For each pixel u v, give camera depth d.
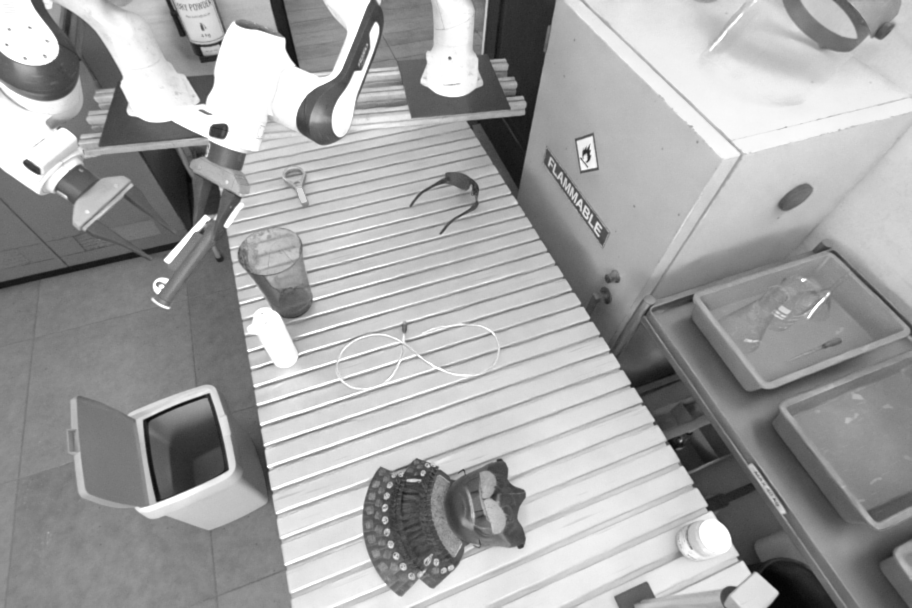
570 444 0.910
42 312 1.875
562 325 1.056
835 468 0.832
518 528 0.795
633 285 1.123
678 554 0.824
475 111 1.394
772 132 0.829
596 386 0.978
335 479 0.860
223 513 1.397
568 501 0.853
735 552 0.817
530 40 1.875
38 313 1.872
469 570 0.788
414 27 3.161
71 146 0.681
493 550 0.806
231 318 1.891
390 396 0.950
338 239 1.169
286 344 0.919
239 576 1.410
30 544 1.436
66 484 1.532
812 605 1.084
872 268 1.064
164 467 1.373
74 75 0.660
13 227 1.681
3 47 0.603
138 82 1.233
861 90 0.911
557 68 1.169
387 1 3.340
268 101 0.751
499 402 0.952
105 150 1.294
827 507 0.800
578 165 1.201
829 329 0.991
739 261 1.157
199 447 1.548
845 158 0.931
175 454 1.470
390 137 1.387
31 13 0.627
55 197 1.649
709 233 0.982
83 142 1.268
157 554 1.434
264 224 1.187
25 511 1.485
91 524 1.472
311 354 0.995
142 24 1.169
